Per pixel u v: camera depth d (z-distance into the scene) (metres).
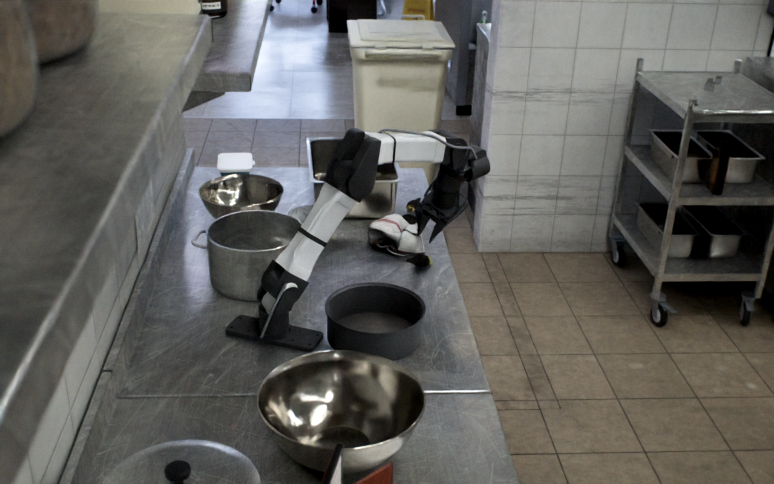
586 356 3.473
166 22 0.913
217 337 1.842
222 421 1.589
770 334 3.664
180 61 0.773
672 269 3.645
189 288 2.027
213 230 2.053
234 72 1.464
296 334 1.842
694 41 3.881
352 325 1.897
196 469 1.173
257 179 2.433
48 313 0.385
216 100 6.398
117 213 0.505
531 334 3.610
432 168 4.509
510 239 4.260
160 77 0.726
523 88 3.927
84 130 0.601
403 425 1.534
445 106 6.429
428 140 1.855
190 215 2.392
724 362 3.463
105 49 0.804
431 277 2.110
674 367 3.420
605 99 3.974
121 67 0.750
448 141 1.876
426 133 1.853
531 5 3.765
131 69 0.745
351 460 1.383
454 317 1.944
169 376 1.711
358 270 2.132
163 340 1.826
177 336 1.841
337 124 5.983
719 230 3.907
